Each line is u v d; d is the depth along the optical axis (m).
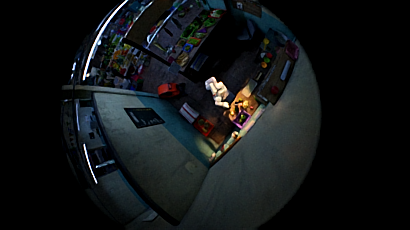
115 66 3.403
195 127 2.742
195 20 1.924
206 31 1.694
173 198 0.781
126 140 1.055
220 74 2.475
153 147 1.251
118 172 3.505
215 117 2.633
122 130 1.134
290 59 0.659
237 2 0.936
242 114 1.625
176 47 2.240
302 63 0.423
